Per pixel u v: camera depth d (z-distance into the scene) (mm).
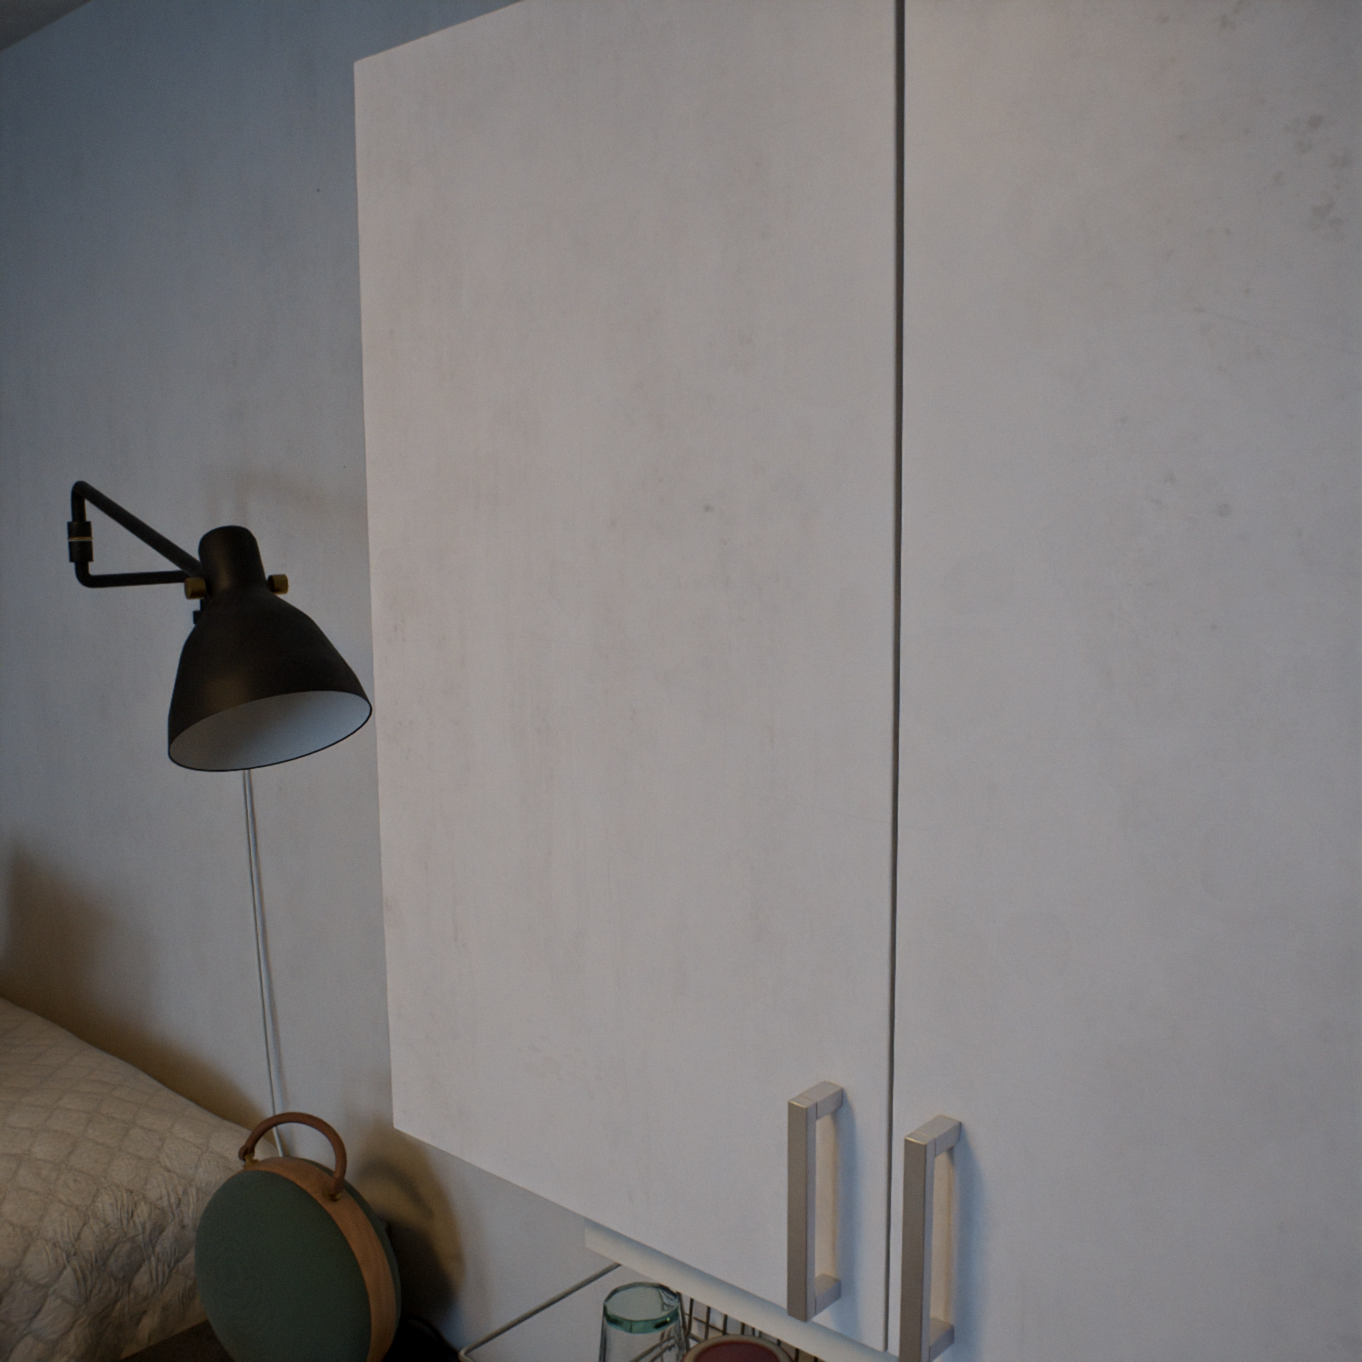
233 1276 1405
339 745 1563
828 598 666
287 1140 1732
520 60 765
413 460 862
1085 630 581
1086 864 592
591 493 763
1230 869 551
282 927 1684
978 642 615
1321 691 520
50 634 2025
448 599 853
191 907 1829
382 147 851
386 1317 1399
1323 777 523
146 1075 1838
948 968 643
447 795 874
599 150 733
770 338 673
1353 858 519
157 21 1668
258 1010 1743
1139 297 551
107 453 1853
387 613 895
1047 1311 626
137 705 1868
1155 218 543
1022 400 589
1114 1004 590
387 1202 1600
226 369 1638
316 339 1513
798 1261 683
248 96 1554
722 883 730
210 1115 1739
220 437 1662
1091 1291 611
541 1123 848
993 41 579
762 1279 741
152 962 1920
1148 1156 586
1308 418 513
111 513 1372
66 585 1974
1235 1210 563
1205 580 545
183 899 1841
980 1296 650
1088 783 588
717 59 676
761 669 698
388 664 900
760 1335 1185
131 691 1876
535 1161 856
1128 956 583
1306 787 528
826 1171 704
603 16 721
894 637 646
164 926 1885
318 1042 1659
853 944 678
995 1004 629
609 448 751
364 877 1558
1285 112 506
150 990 1933
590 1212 827
